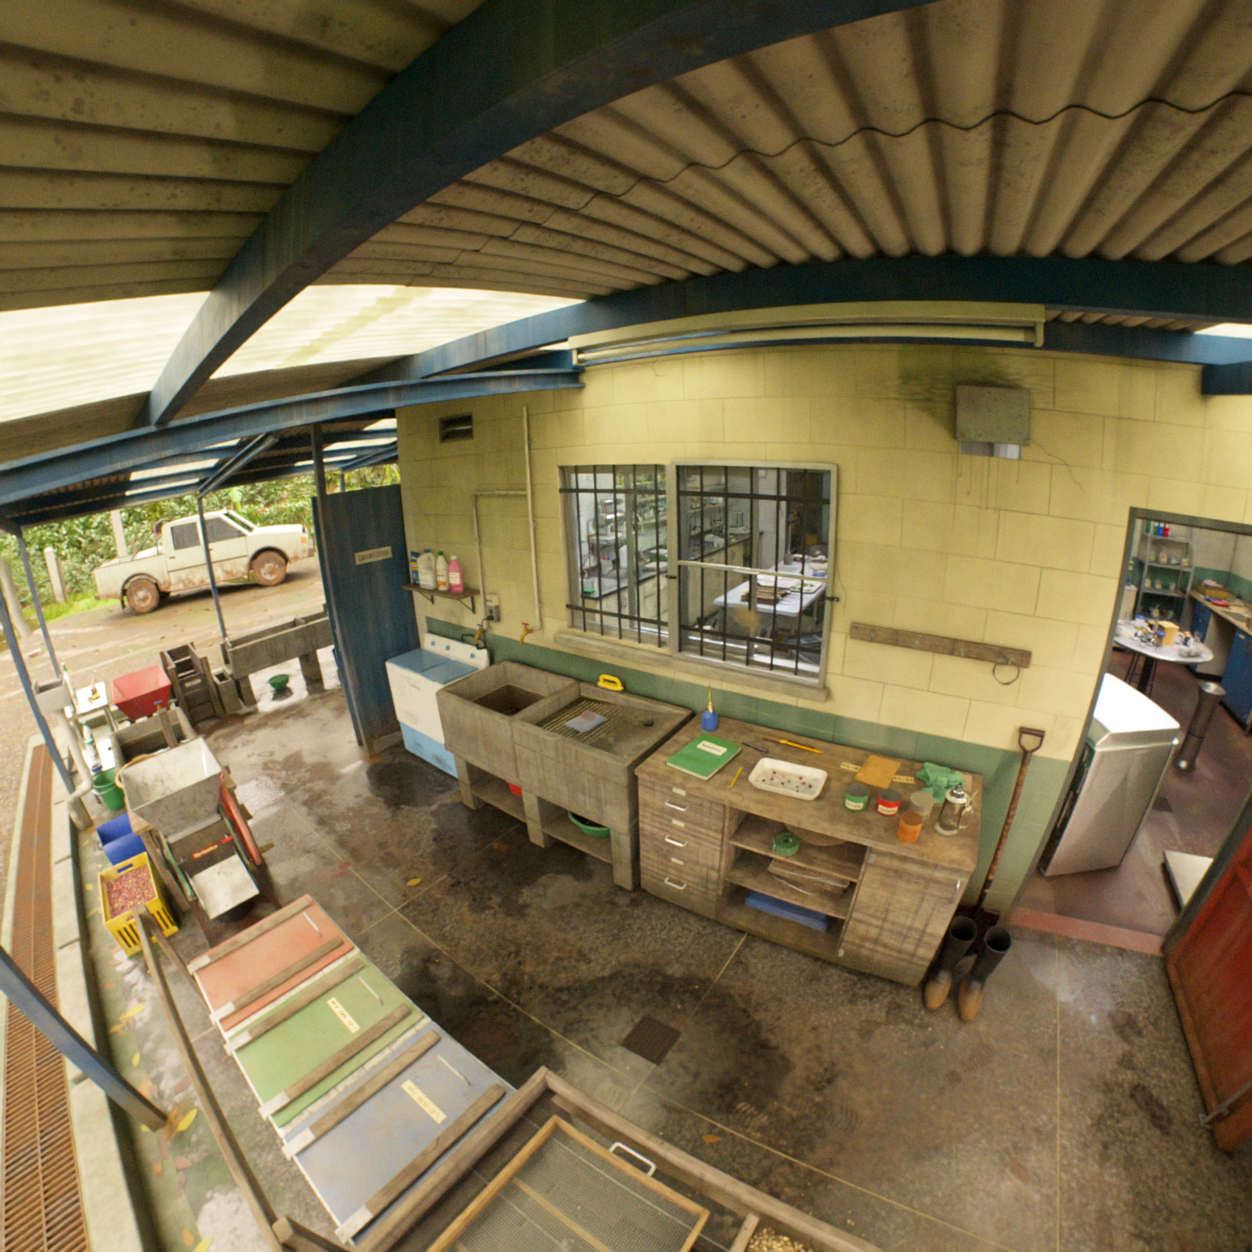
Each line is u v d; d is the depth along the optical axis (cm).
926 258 85.0
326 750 391.5
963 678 194.7
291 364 139.4
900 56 27.3
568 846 295.6
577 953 219.4
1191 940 136.3
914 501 189.9
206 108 23.9
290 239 40.6
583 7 18.1
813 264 99.1
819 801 195.3
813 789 202.6
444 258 78.7
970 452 586.8
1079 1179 86.8
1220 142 25.5
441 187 33.1
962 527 181.1
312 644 518.1
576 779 250.9
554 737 253.9
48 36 12.7
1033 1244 75.3
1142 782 191.6
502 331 154.7
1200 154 28.5
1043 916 196.4
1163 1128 90.3
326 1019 115.1
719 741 240.5
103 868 223.2
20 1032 118.3
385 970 200.5
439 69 24.5
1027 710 180.2
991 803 196.8
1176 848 207.9
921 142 41.2
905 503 192.3
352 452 530.3
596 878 269.6
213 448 325.3
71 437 123.4
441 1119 91.6
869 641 214.6
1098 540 149.3
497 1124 81.6
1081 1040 130.6
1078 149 34.3
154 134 24.7
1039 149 35.9
